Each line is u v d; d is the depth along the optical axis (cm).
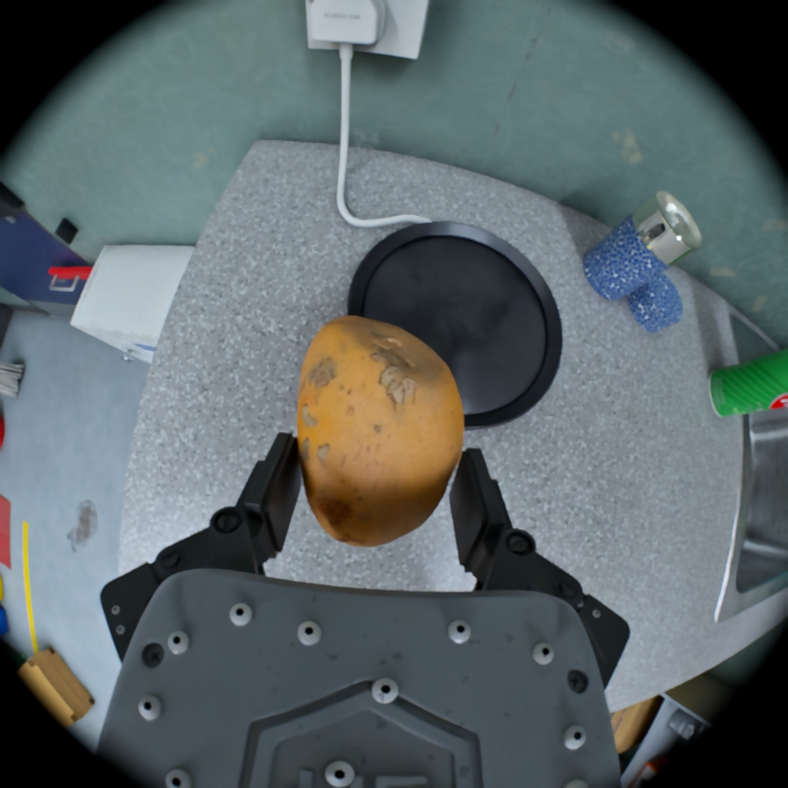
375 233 25.9
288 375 23.2
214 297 23.5
